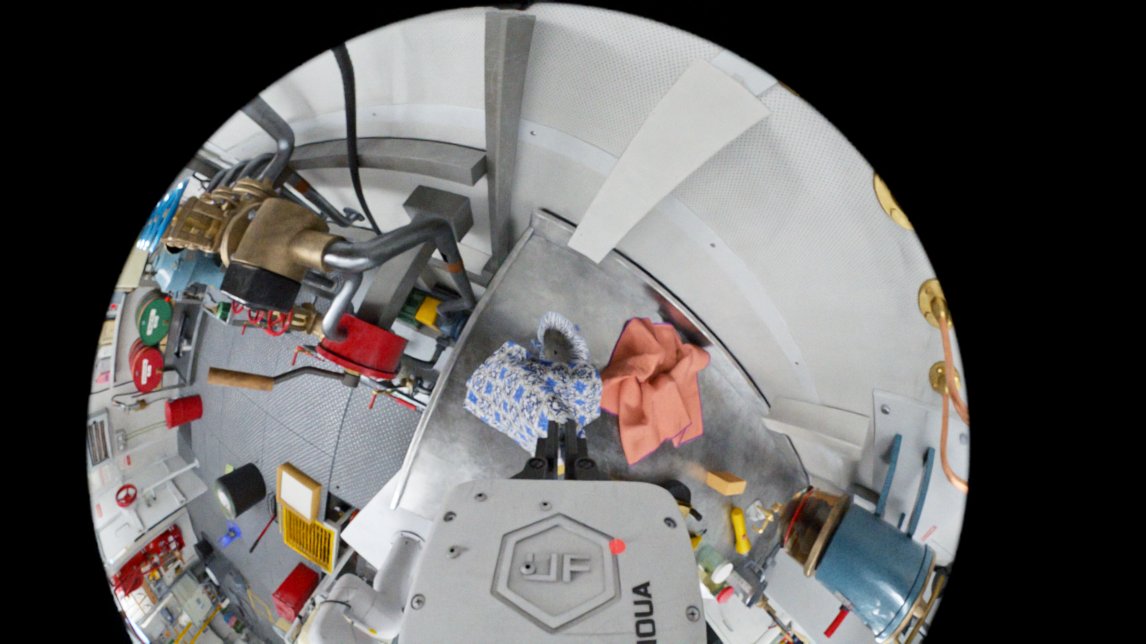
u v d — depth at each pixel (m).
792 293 0.150
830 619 0.244
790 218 0.073
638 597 0.058
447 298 1.059
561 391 0.336
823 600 0.310
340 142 0.109
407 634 0.054
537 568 0.070
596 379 0.326
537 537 0.080
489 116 0.102
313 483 1.199
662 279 0.320
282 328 0.398
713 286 0.255
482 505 0.093
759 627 0.946
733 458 0.488
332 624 0.281
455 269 0.389
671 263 0.269
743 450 0.487
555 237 0.314
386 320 0.387
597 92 0.056
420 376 1.041
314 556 1.433
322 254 0.146
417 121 0.114
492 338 0.372
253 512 1.223
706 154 0.056
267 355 0.976
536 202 0.272
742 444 0.482
